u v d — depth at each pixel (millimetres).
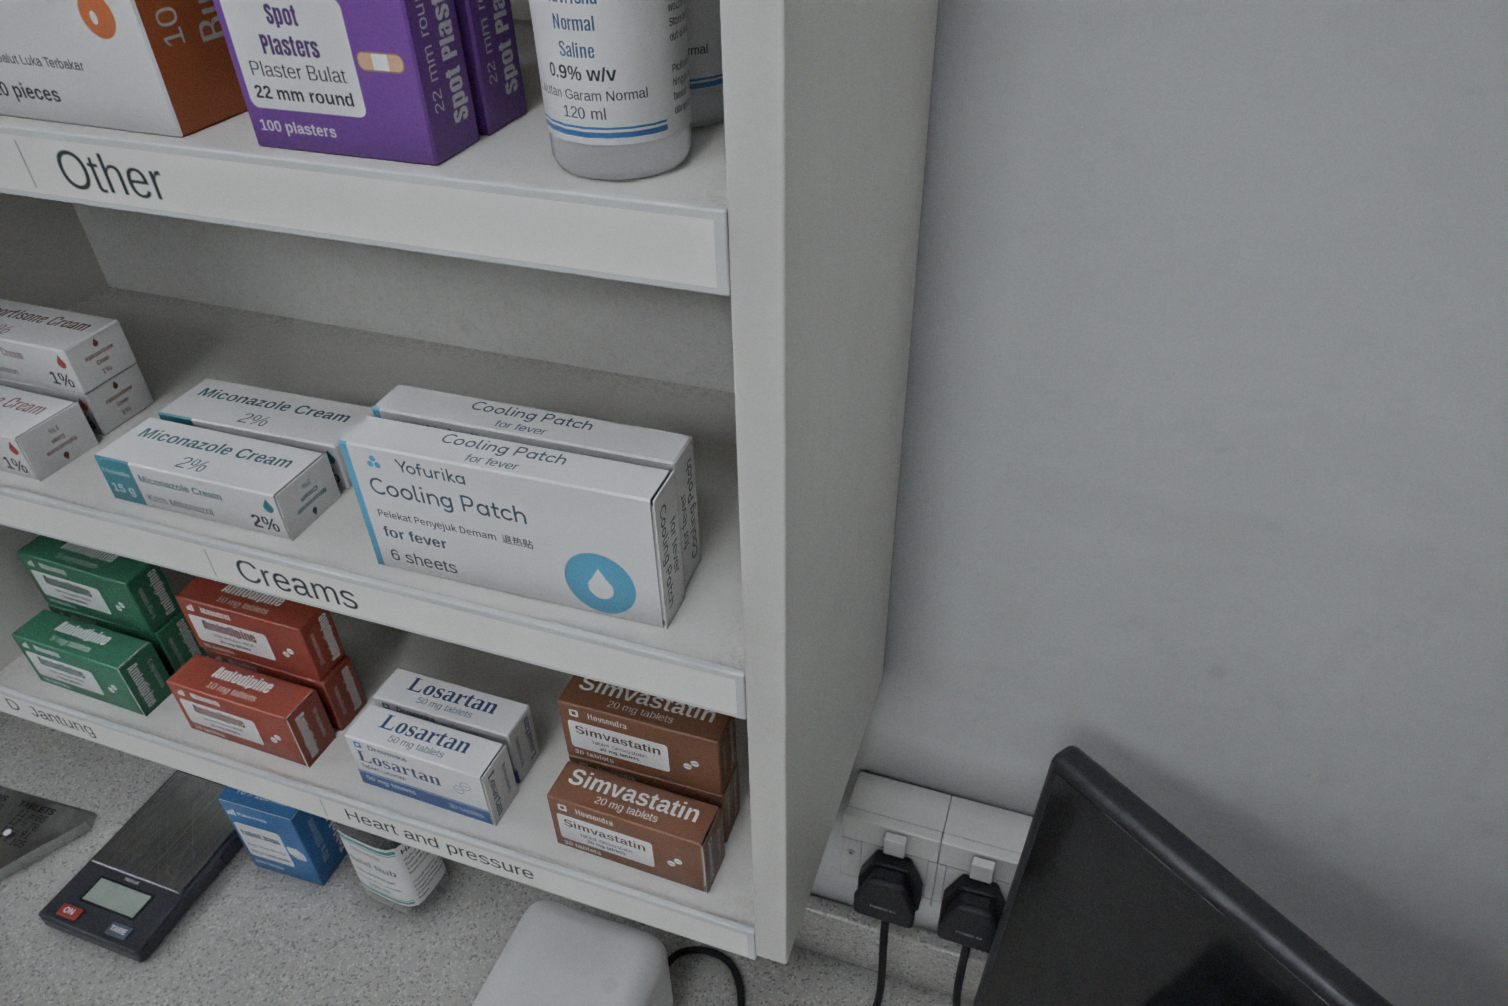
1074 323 517
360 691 673
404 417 461
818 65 296
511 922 971
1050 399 547
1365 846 661
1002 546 616
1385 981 731
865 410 466
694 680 432
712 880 571
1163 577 590
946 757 747
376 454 440
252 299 695
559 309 612
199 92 375
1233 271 476
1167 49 432
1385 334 470
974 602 649
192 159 354
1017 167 481
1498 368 463
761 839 488
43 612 692
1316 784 644
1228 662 610
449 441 441
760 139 282
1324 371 490
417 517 457
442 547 464
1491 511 503
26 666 716
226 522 512
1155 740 667
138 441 525
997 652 668
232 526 512
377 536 474
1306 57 417
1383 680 581
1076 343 523
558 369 630
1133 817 565
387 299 653
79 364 556
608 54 302
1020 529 604
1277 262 467
